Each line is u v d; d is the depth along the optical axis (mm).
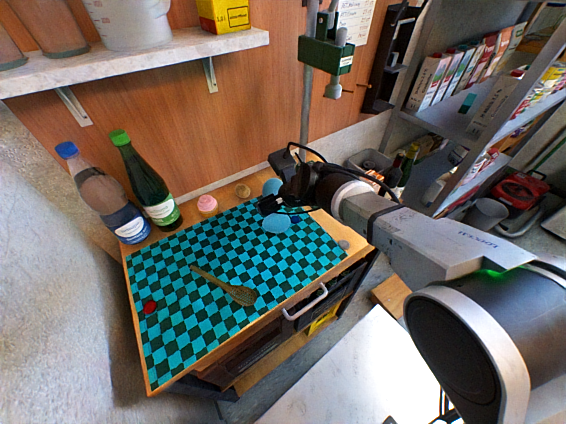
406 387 415
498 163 1416
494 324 111
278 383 1130
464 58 964
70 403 331
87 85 430
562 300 120
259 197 735
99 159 518
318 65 502
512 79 734
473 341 112
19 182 454
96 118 469
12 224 385
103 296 556
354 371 433
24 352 301
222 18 381
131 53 335
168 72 487
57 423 298
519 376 103
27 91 291
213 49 375
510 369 103
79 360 386
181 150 612
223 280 548
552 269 135
